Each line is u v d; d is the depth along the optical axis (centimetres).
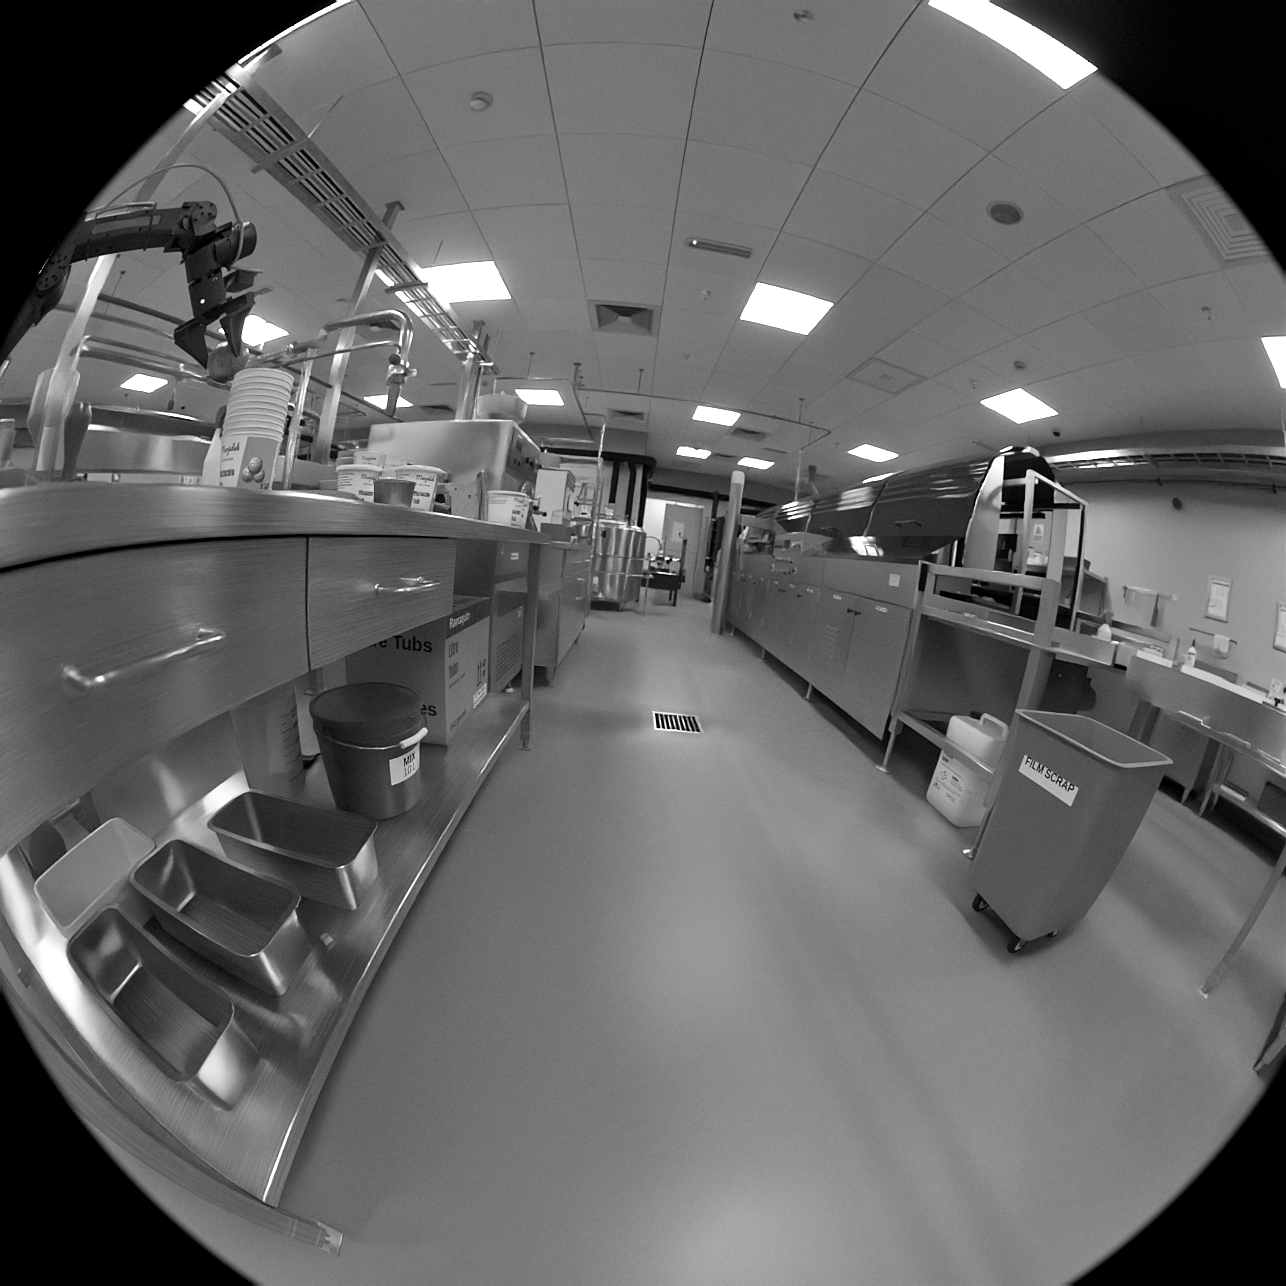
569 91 70.7
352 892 58.3
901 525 238.5
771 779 184.4
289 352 89.2
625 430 670.2
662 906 105.5
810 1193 33.7
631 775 174.2
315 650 41.3
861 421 455.4
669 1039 67.1
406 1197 24.3
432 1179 29.5
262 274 142.4
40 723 6.9
